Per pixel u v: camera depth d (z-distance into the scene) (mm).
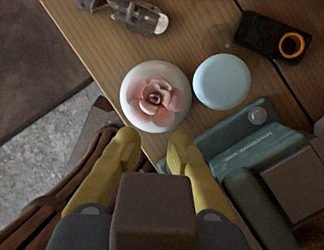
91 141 1112
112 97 402
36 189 1420
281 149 290
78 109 1357
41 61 1331
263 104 375
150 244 101
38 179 1412
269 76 387
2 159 1408
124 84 338
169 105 319
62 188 762
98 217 131
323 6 373
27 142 1391
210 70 200
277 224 273
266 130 355
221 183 298
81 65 1323
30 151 1396
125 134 219
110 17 388
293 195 287
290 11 376
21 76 1345
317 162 281
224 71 199
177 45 388
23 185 1420
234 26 382
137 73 333
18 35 1321
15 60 1337
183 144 220
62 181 789
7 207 1439
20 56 1333
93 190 169
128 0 369
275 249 276
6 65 1342
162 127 324
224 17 381
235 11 379
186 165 201
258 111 369
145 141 408
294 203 288
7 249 490
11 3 1305
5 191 1429
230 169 309
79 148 1244
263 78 388
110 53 395
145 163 1062
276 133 325
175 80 330
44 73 1337
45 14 1303
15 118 1373
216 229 131
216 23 382
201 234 128
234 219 159
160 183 123
